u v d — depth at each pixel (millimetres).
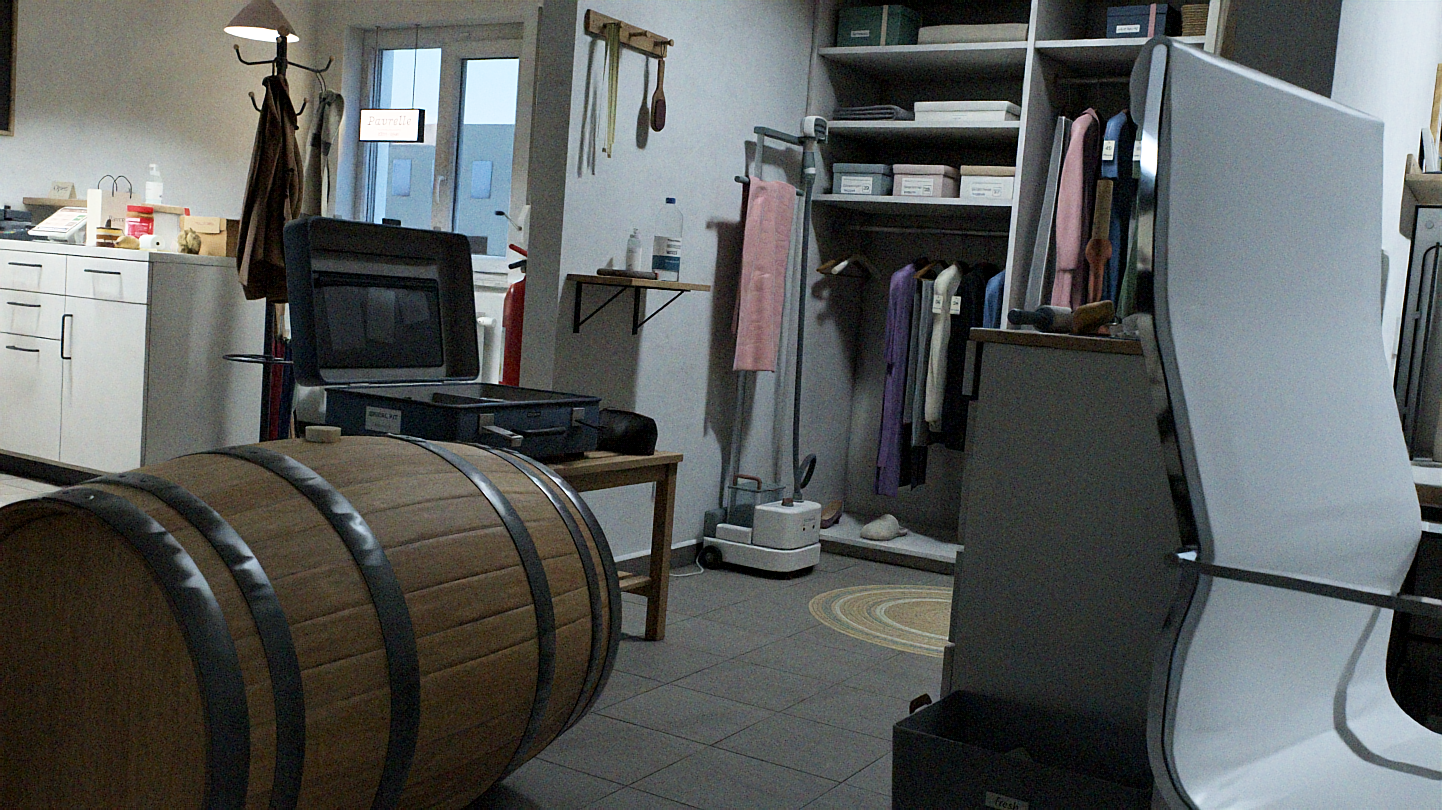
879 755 2754
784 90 4744
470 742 1924
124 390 4804
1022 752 2327
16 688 1752
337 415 2924
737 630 3691
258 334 5155
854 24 4885
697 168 4310
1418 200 2993
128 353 4784
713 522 4499
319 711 1663
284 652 1633
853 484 5485
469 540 1974
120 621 1654
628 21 3901
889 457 4884
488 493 2102
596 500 4033
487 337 6496
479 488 2095
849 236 5271
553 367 3779
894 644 3657
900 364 4880
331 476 1884
